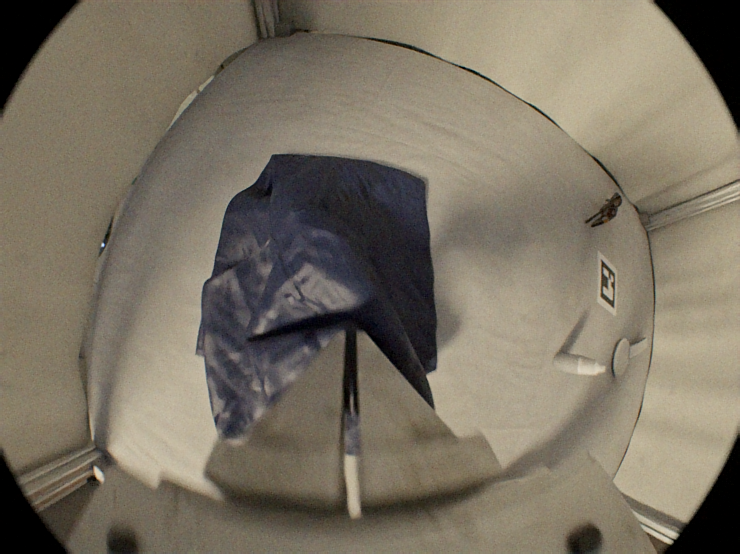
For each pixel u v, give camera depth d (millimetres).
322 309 125
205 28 122
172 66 125
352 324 99
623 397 199
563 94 201
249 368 148
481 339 178
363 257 126
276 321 131
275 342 113
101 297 137
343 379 66
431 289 177
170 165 167
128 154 133
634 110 117
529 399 176
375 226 167
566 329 193
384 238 171
